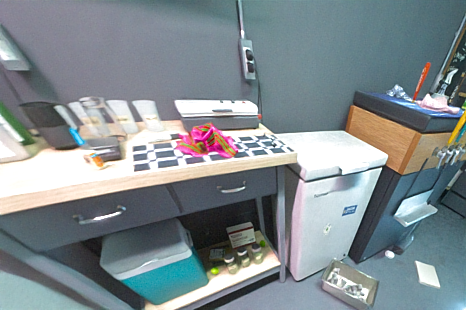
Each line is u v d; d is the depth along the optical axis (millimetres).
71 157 482
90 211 497
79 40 520
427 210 1417
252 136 732
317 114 1097
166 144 592
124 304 790
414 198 1303
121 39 560
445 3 1039
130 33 562
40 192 391
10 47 449
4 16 433
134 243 756
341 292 1327
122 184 465
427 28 1091
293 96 957
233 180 669
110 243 742
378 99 952
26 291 523
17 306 486
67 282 584
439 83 1409
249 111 736
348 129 1183
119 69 598
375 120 1004
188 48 651
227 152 587
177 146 570
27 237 457
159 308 950
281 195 845
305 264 1309
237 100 761
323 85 1001
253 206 1301
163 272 838
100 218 493
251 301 1324
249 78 780
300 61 867
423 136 853
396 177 1031
